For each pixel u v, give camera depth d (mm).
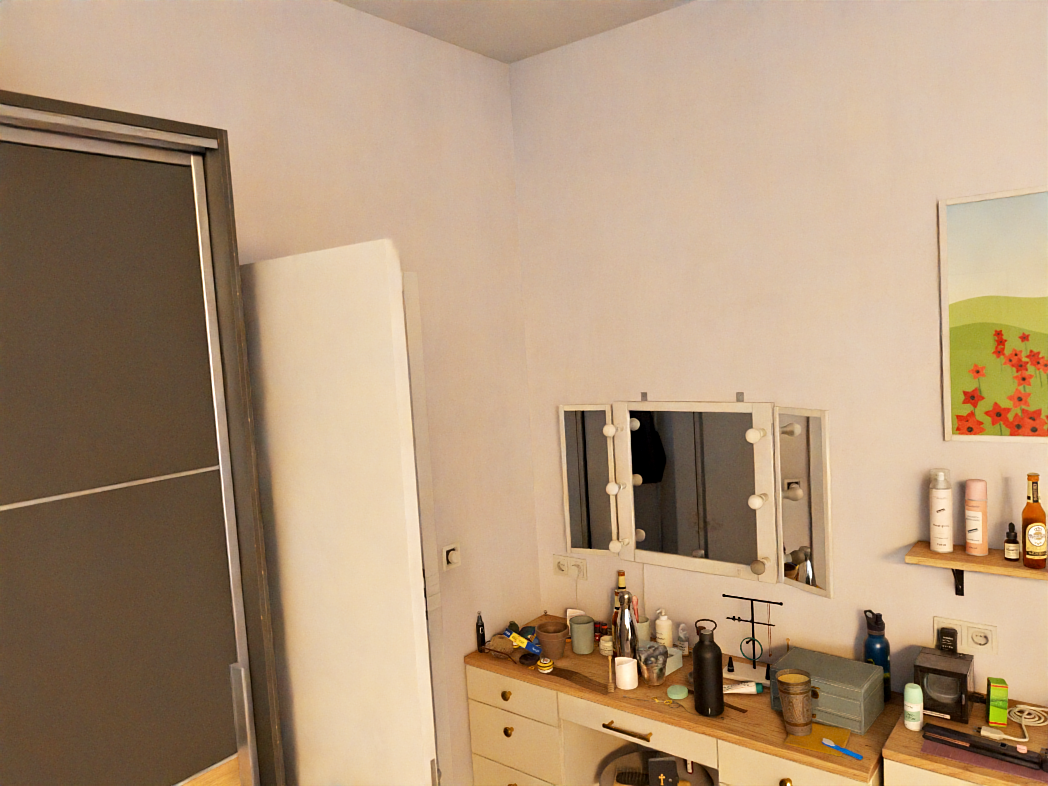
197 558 1293
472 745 2672
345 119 2273
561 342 2836
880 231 2133
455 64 2636
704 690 2137
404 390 1265
